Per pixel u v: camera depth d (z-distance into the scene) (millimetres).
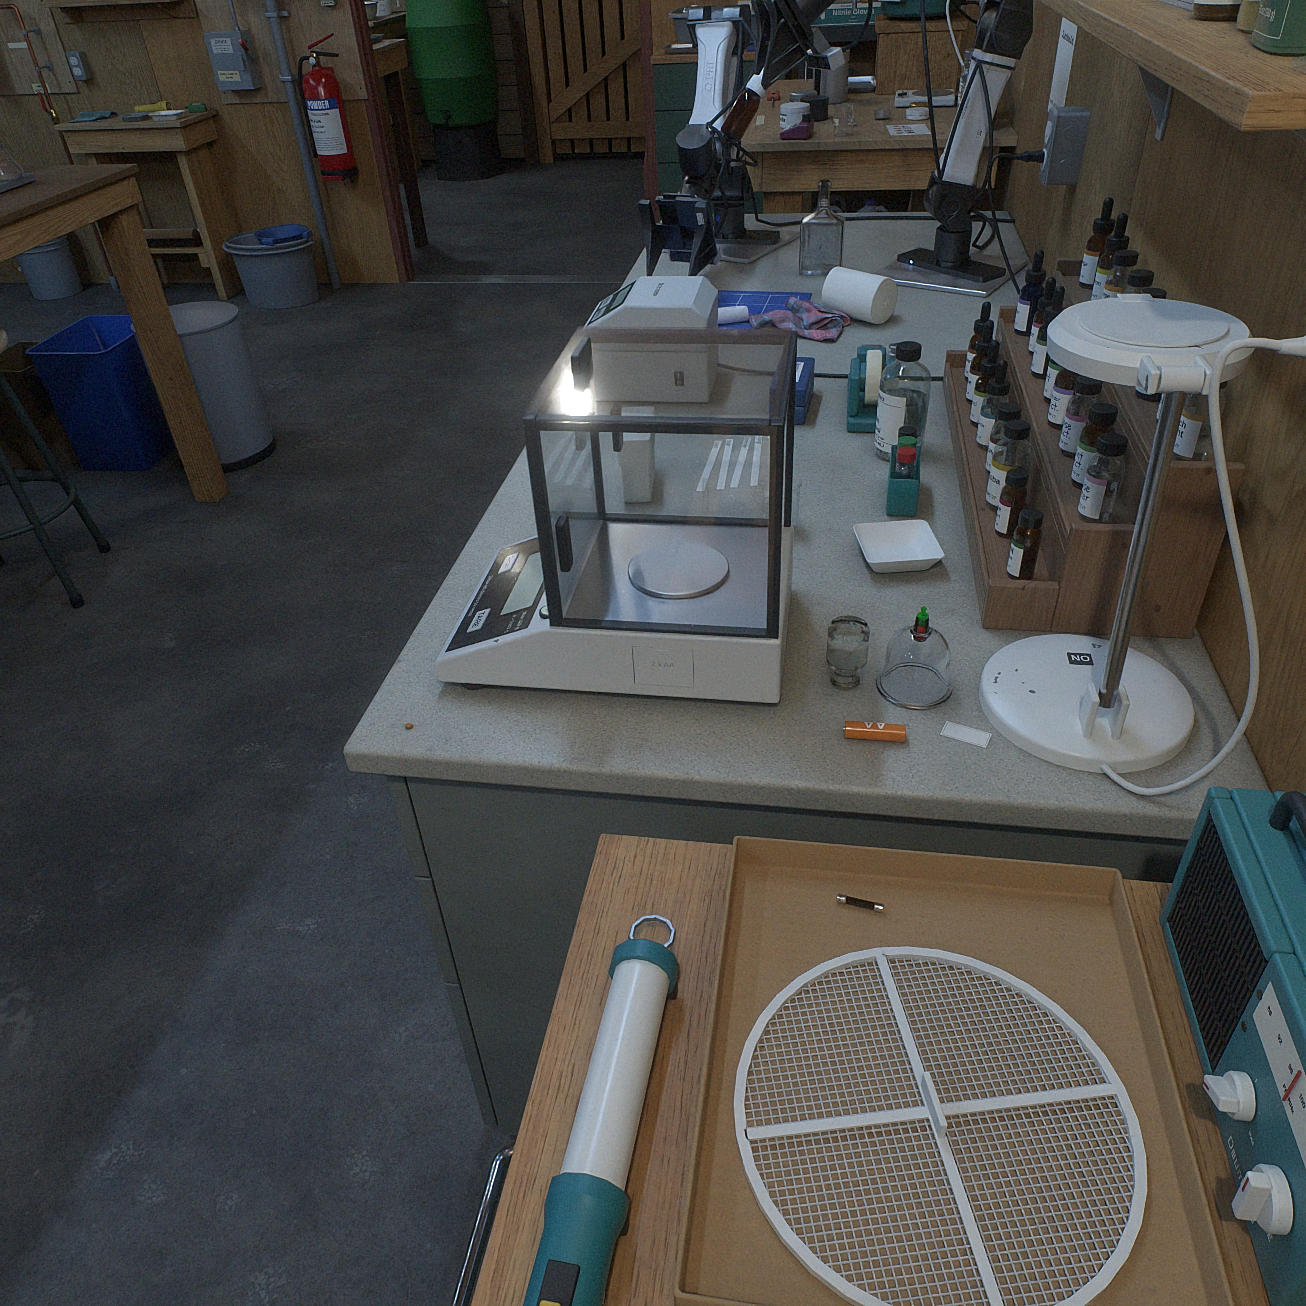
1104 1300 500
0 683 2263
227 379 2951
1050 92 1798
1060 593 928
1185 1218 528
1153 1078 588
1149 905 692
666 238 1745
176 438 2813
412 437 3217
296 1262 1254
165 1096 1441
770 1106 588
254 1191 1327
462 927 1018
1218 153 970
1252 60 595
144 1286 1241
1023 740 824
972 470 1160
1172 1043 610
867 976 655
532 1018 1095
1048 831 814
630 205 5528
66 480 2563
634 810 878
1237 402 890
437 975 1582
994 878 703
